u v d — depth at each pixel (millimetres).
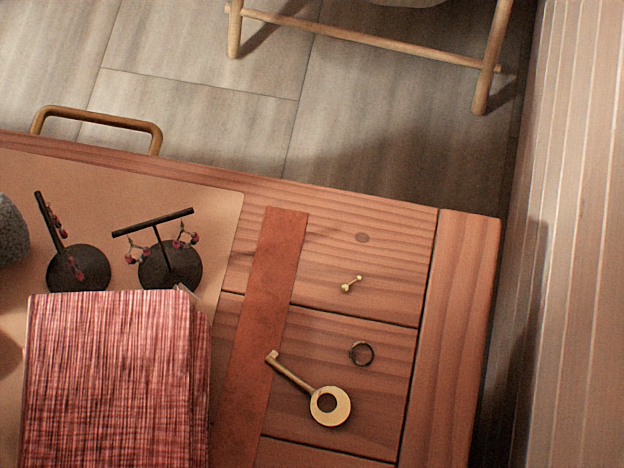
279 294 996
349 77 1663
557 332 891
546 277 1018
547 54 1390
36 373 876
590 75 965
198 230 1027
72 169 1061
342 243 1016
